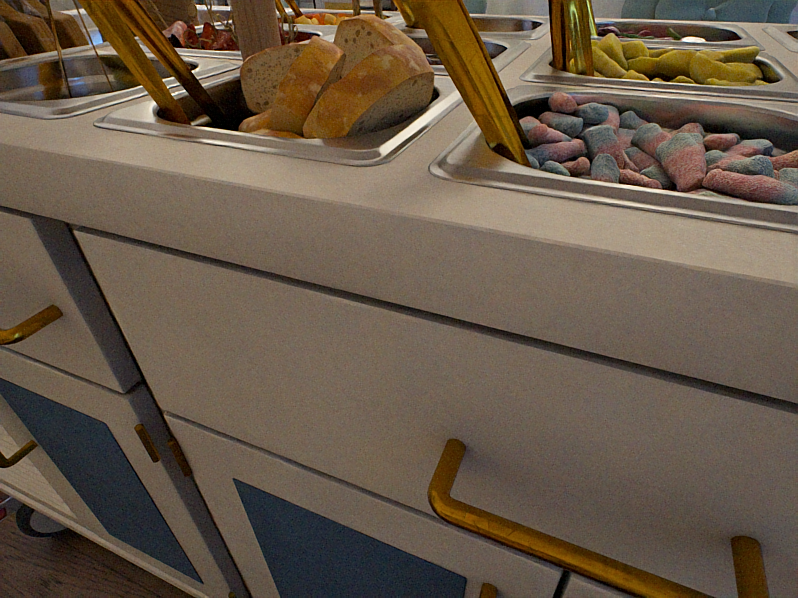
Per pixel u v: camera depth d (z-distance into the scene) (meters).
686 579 0.213
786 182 0.187
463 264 0.162
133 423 0.373
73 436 0.451
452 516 0.193
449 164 0.189
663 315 0.144
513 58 0.381
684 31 0.526
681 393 0.159
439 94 0.285
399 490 0.269
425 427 0.226
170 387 0.311
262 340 0.239
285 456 0.301
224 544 0.517
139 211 0.216
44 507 0.738
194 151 0.215
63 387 0.390
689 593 0.168
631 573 0.173
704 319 0.139
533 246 0.148
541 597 0.274
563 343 0.164
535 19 0.566
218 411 0.303
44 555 0.849
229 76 0.325
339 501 0.307
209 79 0.336
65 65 0.396
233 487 0.366
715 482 0.175
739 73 0.302
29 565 0.836
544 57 0.369
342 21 0.298
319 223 0.177
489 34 0.476
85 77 0.407
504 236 0.150
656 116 0.273
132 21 0.253
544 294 0.156
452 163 0.188
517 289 0.159
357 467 0.273
